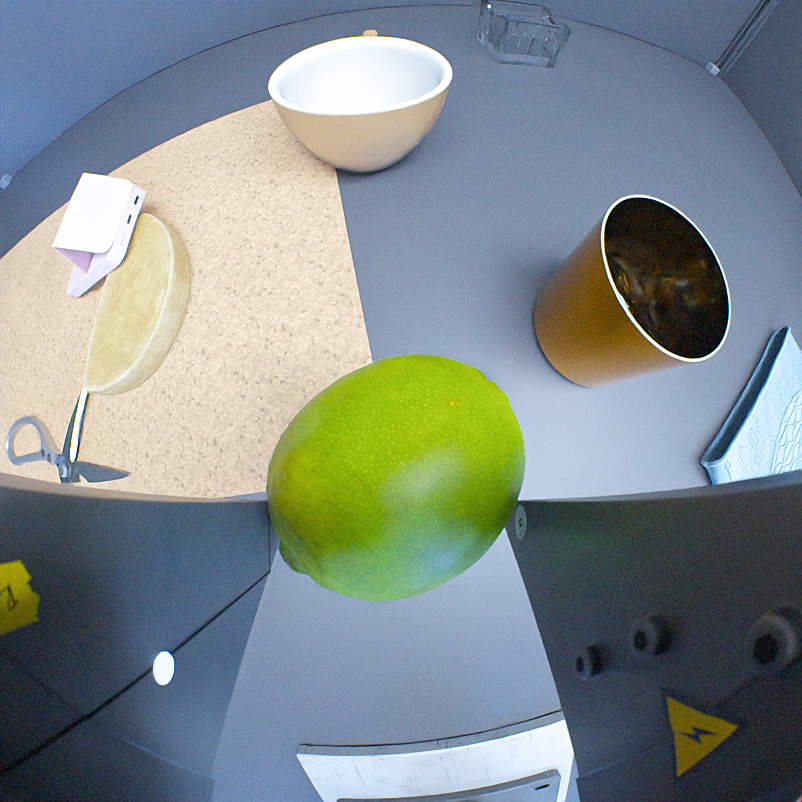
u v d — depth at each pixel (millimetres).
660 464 201
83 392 206
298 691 189
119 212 176
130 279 192
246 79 250
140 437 209
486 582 197
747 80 208
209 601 50
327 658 192
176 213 228
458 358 212
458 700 186
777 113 191
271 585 199
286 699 188
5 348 223
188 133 239
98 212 165
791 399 176
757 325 210
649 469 201
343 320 213
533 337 213
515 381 210
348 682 190
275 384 210
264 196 226
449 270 218
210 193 228
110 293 191
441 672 190
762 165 235
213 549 55
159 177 234
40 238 236
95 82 222
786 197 229
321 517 65
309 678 190
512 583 196
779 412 176
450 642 193
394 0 254
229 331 215
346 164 200
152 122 249
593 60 249
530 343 212
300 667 192
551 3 241
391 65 186
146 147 244
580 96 239
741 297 213
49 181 251
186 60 264
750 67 182
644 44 261
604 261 119
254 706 187
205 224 225
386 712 186
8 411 215
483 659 190
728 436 198
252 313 216
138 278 192
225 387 211
